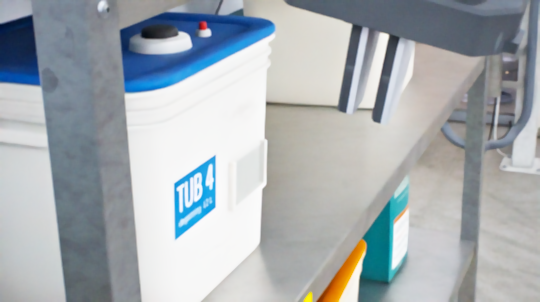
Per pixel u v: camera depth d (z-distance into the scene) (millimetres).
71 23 531
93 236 577
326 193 1208
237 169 965
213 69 858
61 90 549
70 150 561
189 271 900
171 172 832
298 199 1191
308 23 1522
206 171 896
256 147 1001
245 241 1018
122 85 571
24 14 1234
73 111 551
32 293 915
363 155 1341
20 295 923
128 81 773
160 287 865
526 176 3775
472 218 2051
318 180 1252
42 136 799
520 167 3851
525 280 2931
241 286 971
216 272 960
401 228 1903
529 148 3812
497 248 3153
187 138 849
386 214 1837
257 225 1042
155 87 778
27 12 1240
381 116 486
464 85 1727
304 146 1385
